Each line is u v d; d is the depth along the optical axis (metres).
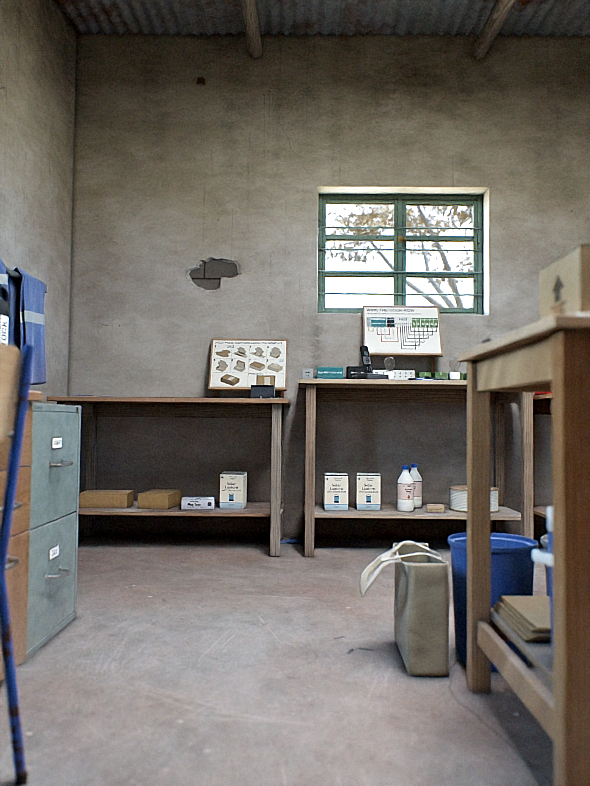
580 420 1.129
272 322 3.990
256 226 4.017
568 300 1.293
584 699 1.110
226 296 4.000
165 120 4.050
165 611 2.407
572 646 1.114
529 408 3.387
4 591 1.282
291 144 4.032
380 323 3.897
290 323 3.989
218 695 1.686
